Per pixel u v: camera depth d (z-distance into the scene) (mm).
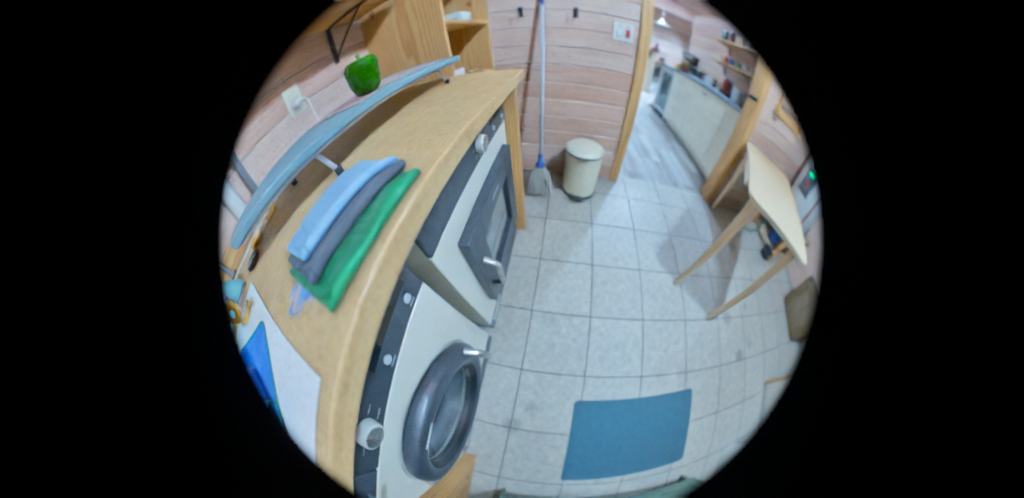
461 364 426
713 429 453
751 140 755
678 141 2000
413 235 196
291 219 205
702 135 1444
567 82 992
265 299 121
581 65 878
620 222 1293
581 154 1130
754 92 491
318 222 139
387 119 368
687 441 475
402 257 181
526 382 815
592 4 533
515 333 954
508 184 760
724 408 505
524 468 555
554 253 1193
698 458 368
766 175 510
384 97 271
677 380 708
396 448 202
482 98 350
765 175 509
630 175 1570
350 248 143
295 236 160
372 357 203
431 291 373
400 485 160
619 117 1100
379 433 157
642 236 1220
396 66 542
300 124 327
